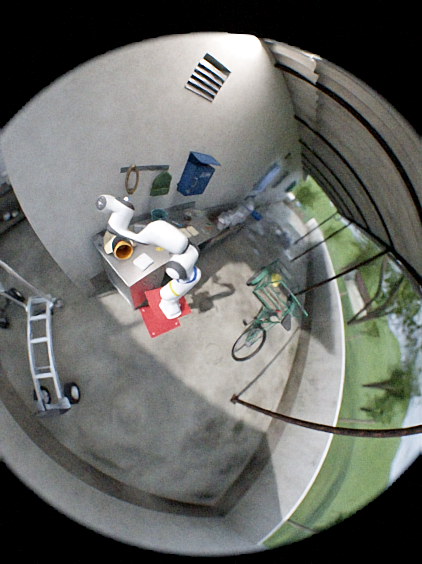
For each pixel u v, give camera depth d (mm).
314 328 2833
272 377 2214
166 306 1081
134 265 989
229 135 830
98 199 400
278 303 2416
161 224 491
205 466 1085
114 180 619
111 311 1478
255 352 1532
